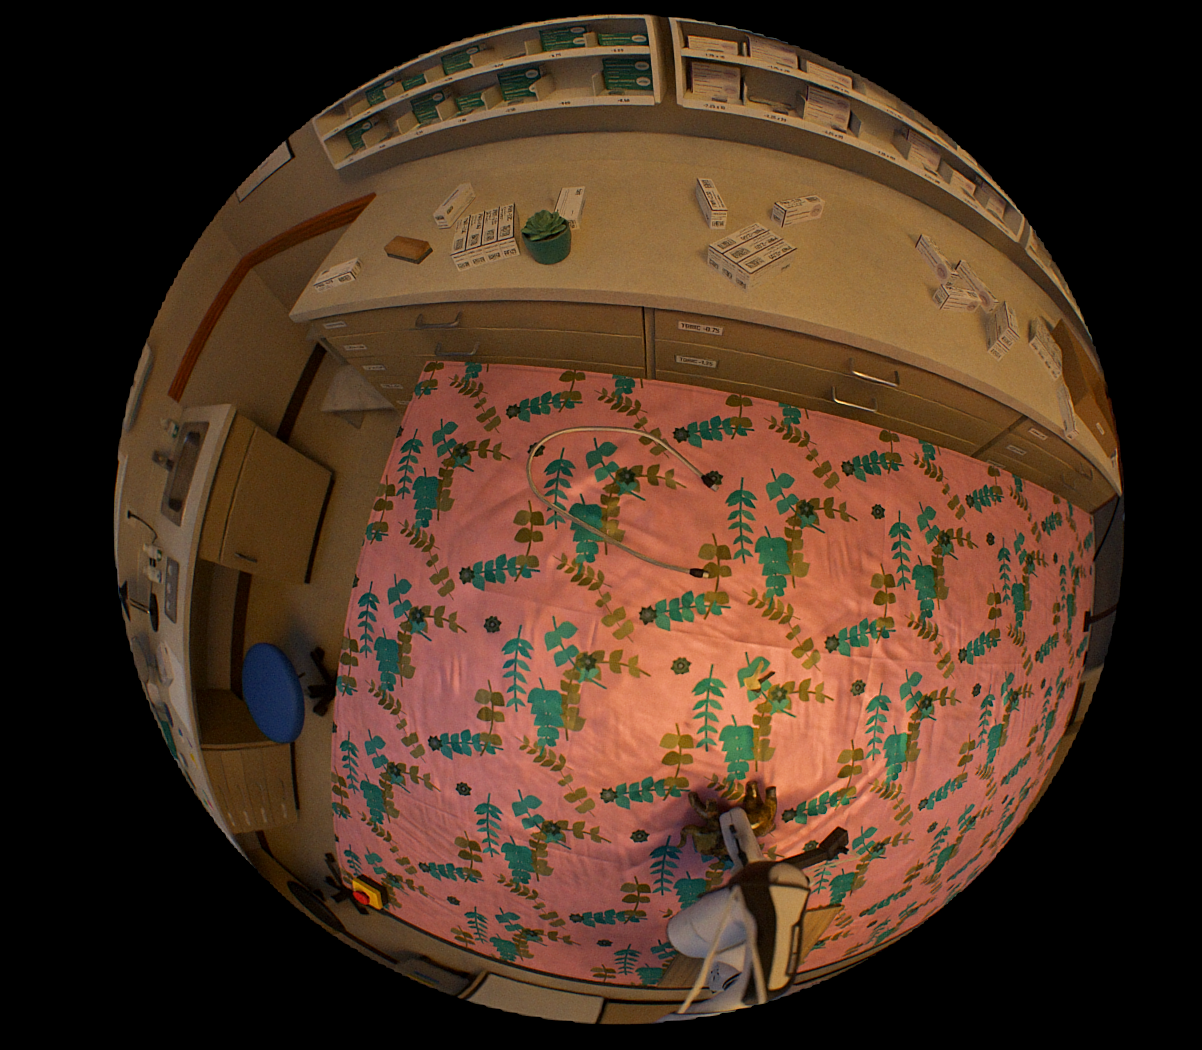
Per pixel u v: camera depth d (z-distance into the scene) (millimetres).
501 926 540
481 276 691
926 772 564
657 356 846
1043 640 585
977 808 502
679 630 683
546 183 766
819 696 634
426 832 609
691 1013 122
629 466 757
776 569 694
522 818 615
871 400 798
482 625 707
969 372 577
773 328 683
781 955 195
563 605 706
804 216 669
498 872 583
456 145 734
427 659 698
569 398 801
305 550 1398
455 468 783
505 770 640
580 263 677
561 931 536
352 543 1546
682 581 702
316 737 1347
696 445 758
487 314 783
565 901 561
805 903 273
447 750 654
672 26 255
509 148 749
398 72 337
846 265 648
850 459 731
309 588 1514
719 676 659
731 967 409
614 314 739
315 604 1494
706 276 651
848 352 681
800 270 647
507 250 678
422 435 808
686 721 645
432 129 567
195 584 834
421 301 725
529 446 782
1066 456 625
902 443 731
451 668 691
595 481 755
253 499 1085
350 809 621
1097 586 1149
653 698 658
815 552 696
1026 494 677
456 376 837
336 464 1648
